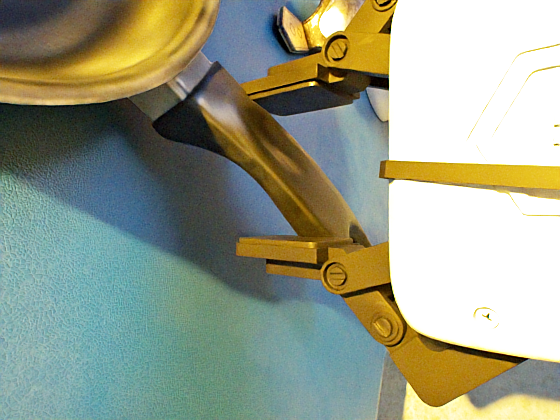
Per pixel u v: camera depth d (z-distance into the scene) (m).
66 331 0.117
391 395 0.426
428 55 0.099
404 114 0.103
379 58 0.123
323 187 0.169
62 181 0.126
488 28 0.091
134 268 0.141
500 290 0.089
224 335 0.172
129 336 0.134
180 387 0.147
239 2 0.245
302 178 0.159
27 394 0.106
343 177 0.326
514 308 0.087
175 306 0.153
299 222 0.161
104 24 0.141
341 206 0.177
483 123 0.092
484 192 0.090
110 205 0.139
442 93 0.097
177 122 0.140
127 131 0.152
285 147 0.160
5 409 0.101
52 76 0.109
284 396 0.198
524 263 0.086
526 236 0.085
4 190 0.112
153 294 0.146
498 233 0.089
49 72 0.111
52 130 0.127
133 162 0.151
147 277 0.145
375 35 0.124
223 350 0.169
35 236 0.116
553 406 0.347
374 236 0.357
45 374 0.110
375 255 0.123
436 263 0.097
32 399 0.106
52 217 0.121
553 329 0.083
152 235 0.151
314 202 0.160
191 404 0.149
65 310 0.118
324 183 0.171
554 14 0.083
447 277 0.096
